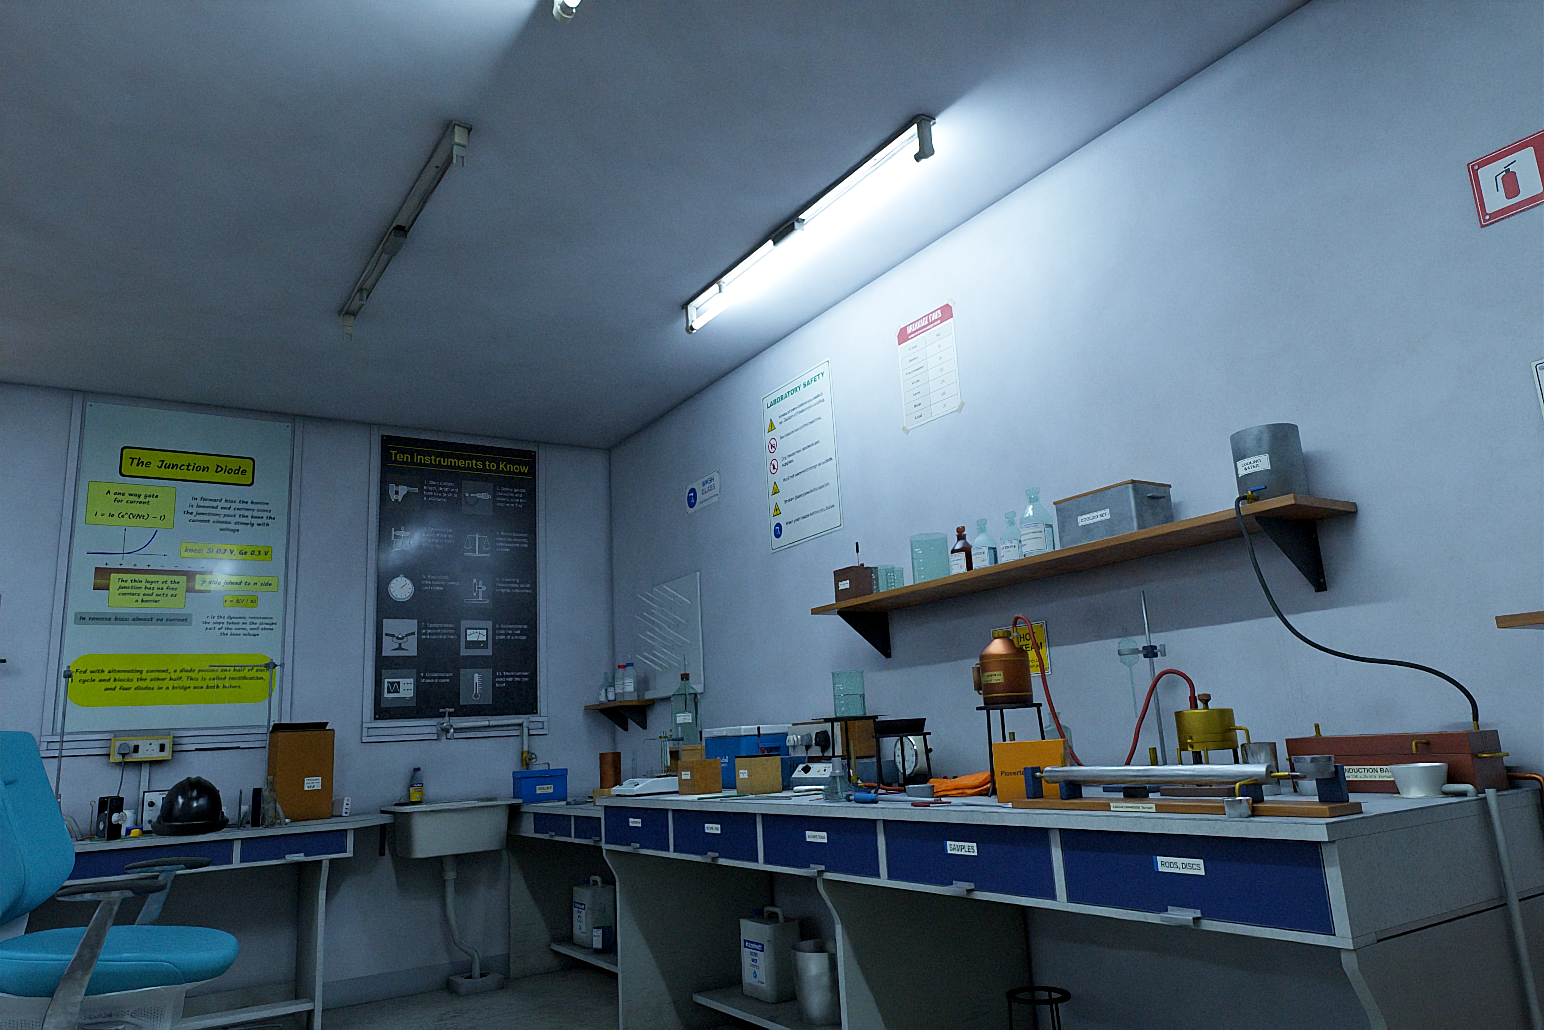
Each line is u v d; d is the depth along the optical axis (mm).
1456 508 1901
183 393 4116
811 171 2764
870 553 3362
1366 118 2092
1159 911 1626
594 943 4227
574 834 3811
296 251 3036
